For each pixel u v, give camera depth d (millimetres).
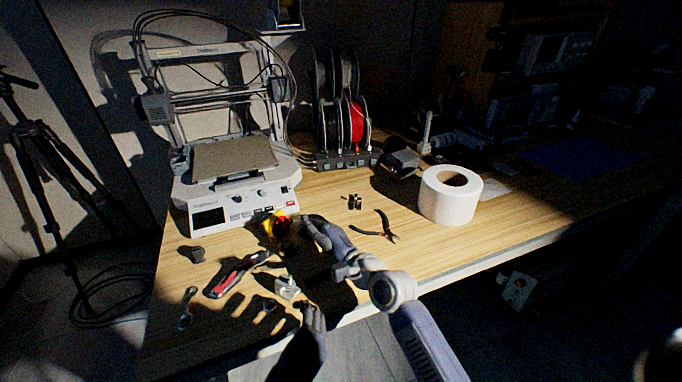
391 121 1355
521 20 963
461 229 730
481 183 718
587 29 1132
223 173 810
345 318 597
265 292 593
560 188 863
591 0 1132
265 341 518
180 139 929
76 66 918
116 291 1473
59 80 1235
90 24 877
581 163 976
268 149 928
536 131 1189
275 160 864
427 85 1451
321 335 423
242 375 1066
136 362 1180
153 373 471
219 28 1002
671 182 870
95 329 1305
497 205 805
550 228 722
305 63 1173
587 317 1275
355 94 1104
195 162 870
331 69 1045
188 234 748
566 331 1227
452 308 1333
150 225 1760
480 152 1002
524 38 1112
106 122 1032
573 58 1162
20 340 1274
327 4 1085
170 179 1231
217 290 580
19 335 1293
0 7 1062
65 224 1572
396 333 432
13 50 1135
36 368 1173
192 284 616
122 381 1122
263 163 851
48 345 1251
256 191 800
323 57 1186
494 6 984
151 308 571
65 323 1335
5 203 1413
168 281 625
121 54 943
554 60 1144
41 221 1519
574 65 1166
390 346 1199
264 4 1012
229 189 796
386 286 450
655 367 151
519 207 795
